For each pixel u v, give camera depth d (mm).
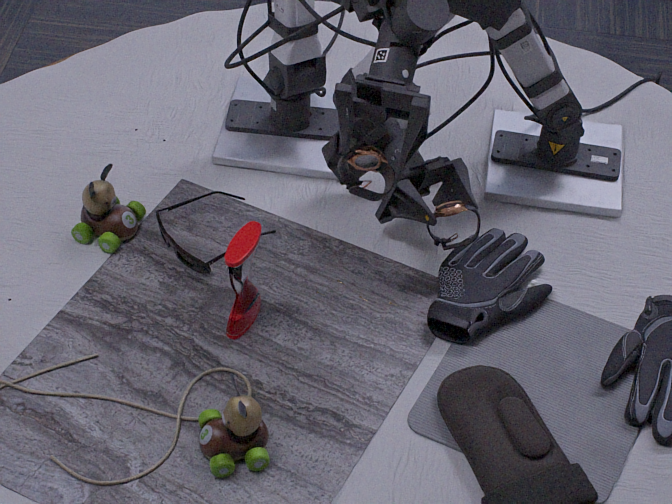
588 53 2374
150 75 2296
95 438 1754
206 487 1709
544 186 2120
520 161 2144
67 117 2209
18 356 1845
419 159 2002
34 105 2225
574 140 2111
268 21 2055
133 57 2320
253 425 1698
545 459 1732
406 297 1958
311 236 2038
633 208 2120
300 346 1882
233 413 1692
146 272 1968
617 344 1873
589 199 2103
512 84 2109
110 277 1958
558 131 2072
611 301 1975
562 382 1857
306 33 2037
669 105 2275
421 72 2340
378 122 1970
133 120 2212
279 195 2102
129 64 2310
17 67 3493
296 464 1741
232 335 1879
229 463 1703
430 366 1871
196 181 2115
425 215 1936
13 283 1943
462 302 1906
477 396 1791
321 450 1758
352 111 1740
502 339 1907
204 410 1760
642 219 2103
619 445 1785
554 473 1702
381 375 1853
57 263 1975
